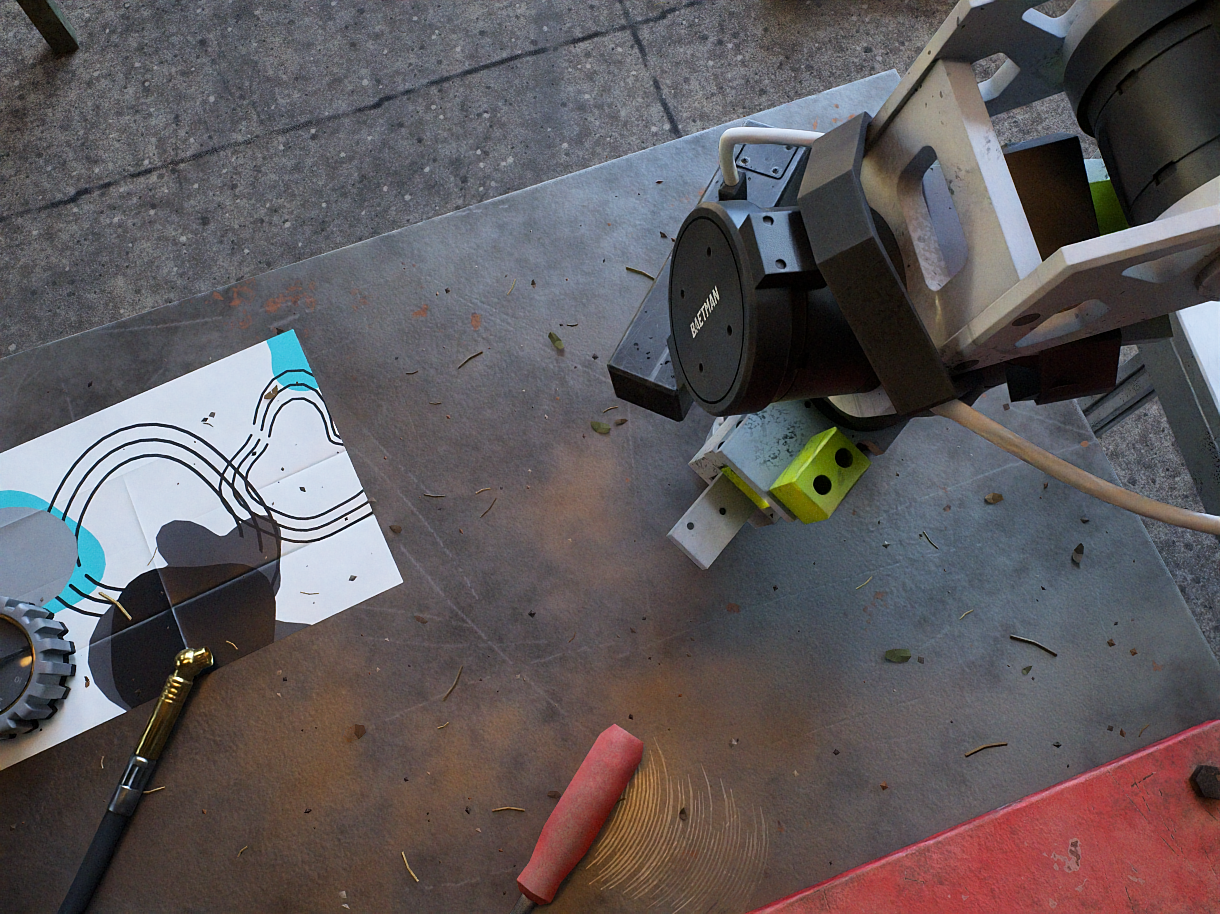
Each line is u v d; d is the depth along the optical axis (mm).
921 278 280
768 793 535
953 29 253
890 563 571
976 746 543
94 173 1645
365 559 569
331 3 1745
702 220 295
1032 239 248
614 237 630
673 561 571
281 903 518
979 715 547
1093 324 262
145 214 1624
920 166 283
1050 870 514
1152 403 1542
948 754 541
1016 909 508
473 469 585
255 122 1675
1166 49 235
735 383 286
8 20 1730
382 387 600
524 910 503
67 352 605
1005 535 576
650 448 590
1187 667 555
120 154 1655
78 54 1711
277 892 519
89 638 556
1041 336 267
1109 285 238
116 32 1724
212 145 1662
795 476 381
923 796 535
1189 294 255
